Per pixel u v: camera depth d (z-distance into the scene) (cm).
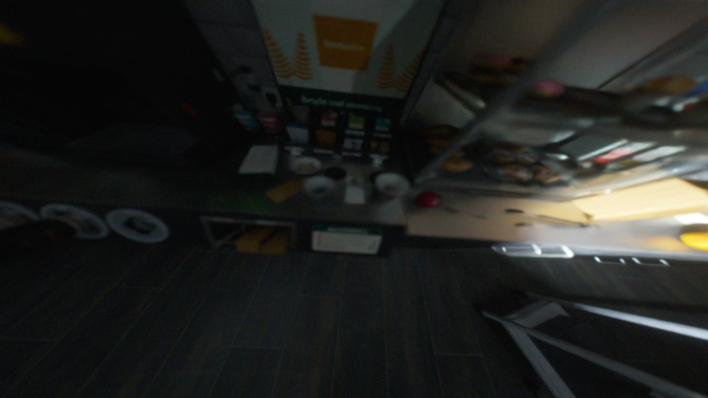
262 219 41.5
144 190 39.7
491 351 85.5
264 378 72.0
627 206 41.8
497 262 120.9
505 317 82.6
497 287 108.4
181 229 43.3
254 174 45.2
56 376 67.2
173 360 73.2
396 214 41.9
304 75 49.2
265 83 55.6
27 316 78.5
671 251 41.9
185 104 38.0
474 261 119.8
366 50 42.7
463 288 106.0
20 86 33.5
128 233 43.3
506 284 110.3
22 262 93.4
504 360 83.6
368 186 48.3
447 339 87.3
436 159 35.2
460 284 107.5
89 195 37.3
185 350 75.6
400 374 76.7
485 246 67.8
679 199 35.4
